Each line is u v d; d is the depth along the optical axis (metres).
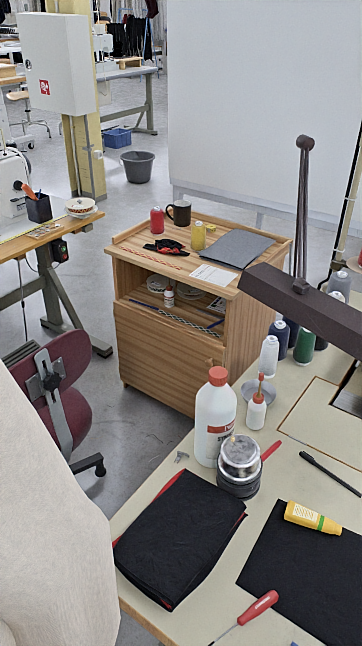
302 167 1.128
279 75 1.669
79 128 4.016
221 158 1.955
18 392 0.251
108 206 4.190
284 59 1.634
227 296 1.607
